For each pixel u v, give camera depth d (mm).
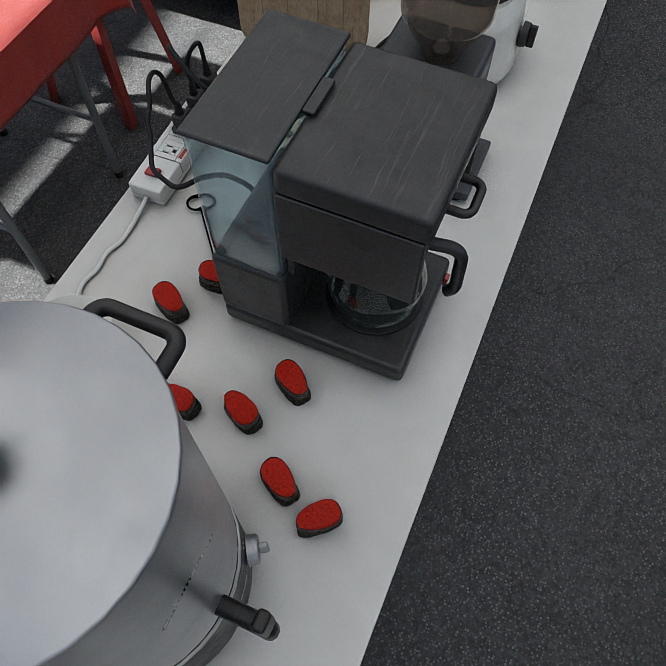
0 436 358
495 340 1893
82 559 336
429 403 831
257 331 879
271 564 737
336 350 829
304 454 798
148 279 918
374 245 607
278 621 709
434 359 861
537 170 1019
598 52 2488
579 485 1692
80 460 355
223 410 825
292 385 806
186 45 2493
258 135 586
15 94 1486
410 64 642
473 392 1815
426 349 868
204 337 875
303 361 858
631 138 2276
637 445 1744
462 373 852
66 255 2026
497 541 1624
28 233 2066
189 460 410
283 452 799
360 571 734
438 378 848
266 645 698
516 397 1808
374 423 818
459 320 889
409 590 1568
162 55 2465
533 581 1579
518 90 1103
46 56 1532
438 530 1635
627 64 2457
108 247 944
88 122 2297
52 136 2264
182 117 971
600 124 2308
